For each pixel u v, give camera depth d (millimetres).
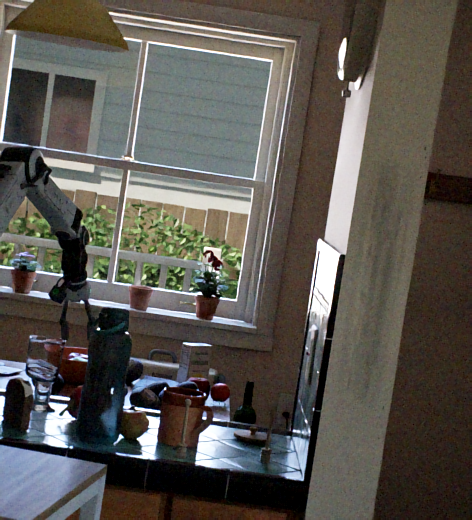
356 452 2285
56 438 2382
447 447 4609
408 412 4598
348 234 2260
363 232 2254
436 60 2231
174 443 2448
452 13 2225
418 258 4554
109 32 3448
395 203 2250
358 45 2359
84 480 2002
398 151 2243
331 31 4487
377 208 2251
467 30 4493
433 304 4568
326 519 2294
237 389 4584
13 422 2426
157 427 2596
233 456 2440
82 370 3732
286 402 4582
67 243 2386
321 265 2600
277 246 4531
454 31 4493
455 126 4519
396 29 2226
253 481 2287
